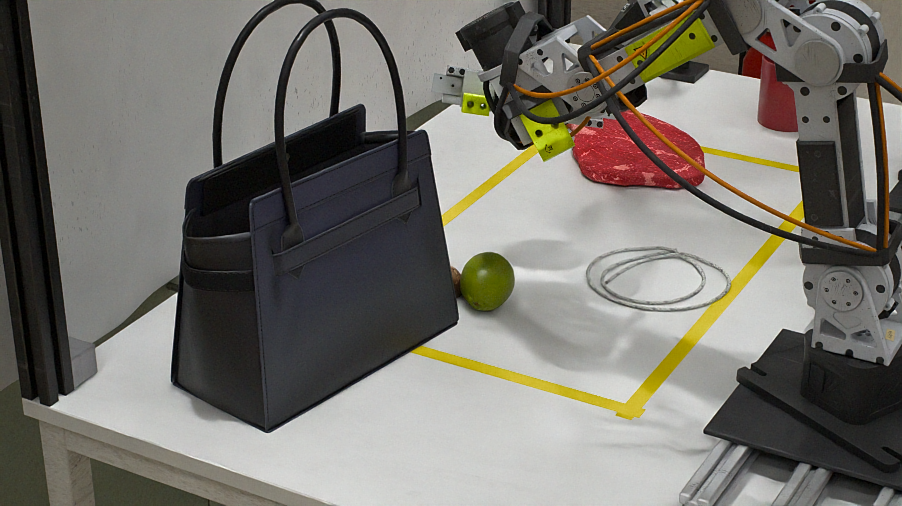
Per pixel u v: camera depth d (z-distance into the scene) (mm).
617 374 1854
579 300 2000
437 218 1888
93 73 1811
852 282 1629
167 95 1962
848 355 1667
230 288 1701
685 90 2575
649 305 1989
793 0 1621
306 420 1775
